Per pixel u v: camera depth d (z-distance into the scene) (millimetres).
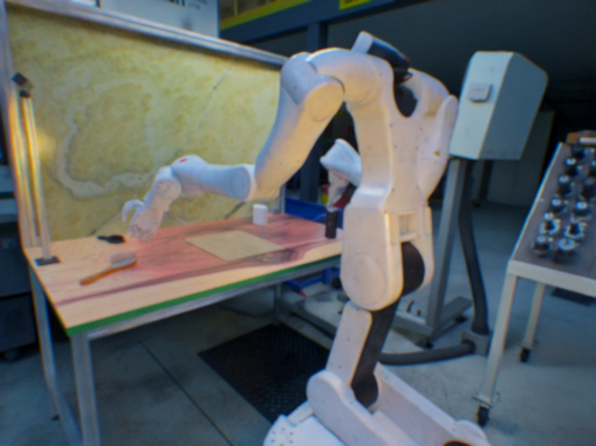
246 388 1679
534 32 4450
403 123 806
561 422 1585
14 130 1172
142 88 1442
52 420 1446
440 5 3772
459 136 1744
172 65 1504
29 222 1245
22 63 1173
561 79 7135
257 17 5276
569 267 1282
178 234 1536
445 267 1975
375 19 4303
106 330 847
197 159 1006
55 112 1262
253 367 1837
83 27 1265
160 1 1782
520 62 1650
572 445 1463
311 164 4889
